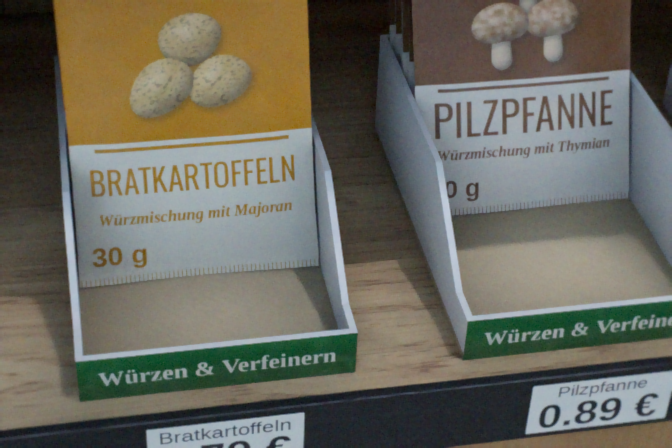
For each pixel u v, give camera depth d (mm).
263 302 643
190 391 600
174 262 652
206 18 622
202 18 621
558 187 710
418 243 687
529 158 699
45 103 780
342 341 600
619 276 668
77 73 619
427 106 685
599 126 703
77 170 631
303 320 634
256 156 643
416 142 673
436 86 683
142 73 622
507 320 612
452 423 615
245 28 626
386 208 712
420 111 685
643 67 836
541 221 701
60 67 637
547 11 682
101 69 619
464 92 684
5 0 856
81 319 629
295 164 650
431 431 615
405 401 600
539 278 664
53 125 762
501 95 688
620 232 696
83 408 589
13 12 861
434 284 662
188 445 590
